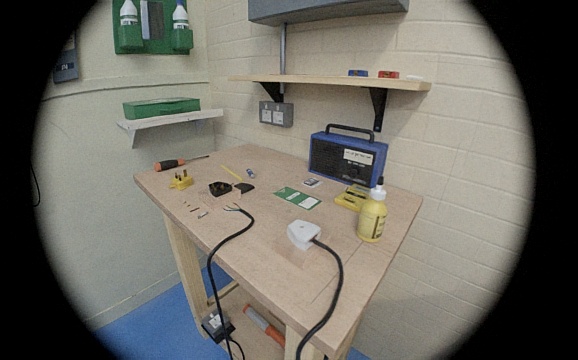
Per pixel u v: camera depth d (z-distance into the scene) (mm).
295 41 727
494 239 497
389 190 618
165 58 929
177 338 995
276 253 389
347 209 525
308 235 364
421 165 582
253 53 867
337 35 628
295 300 303
